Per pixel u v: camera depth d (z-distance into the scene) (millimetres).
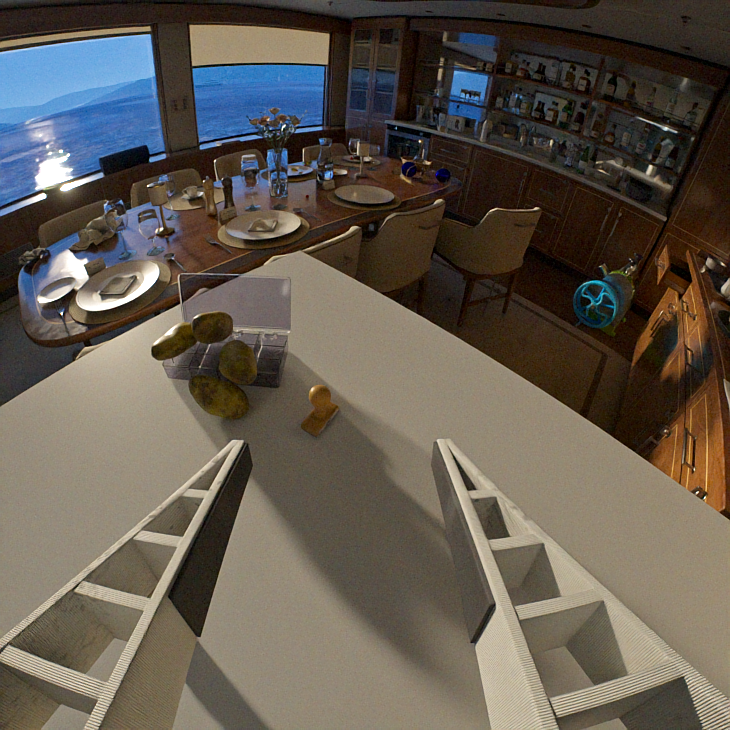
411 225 1437
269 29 2706
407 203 1678
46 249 1195
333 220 1442
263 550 388
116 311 922
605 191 2240
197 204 1562
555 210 2660
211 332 546
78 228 1483
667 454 805
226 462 88
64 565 325
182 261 1145
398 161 2414
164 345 506
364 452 502
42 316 895
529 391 607
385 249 1495
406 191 1834
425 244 1622
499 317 2303
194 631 53
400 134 3322
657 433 963
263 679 277
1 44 1322
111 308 899
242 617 326
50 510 372
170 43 2150
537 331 2228
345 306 752
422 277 1846
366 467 485
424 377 617
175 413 523
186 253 1188
